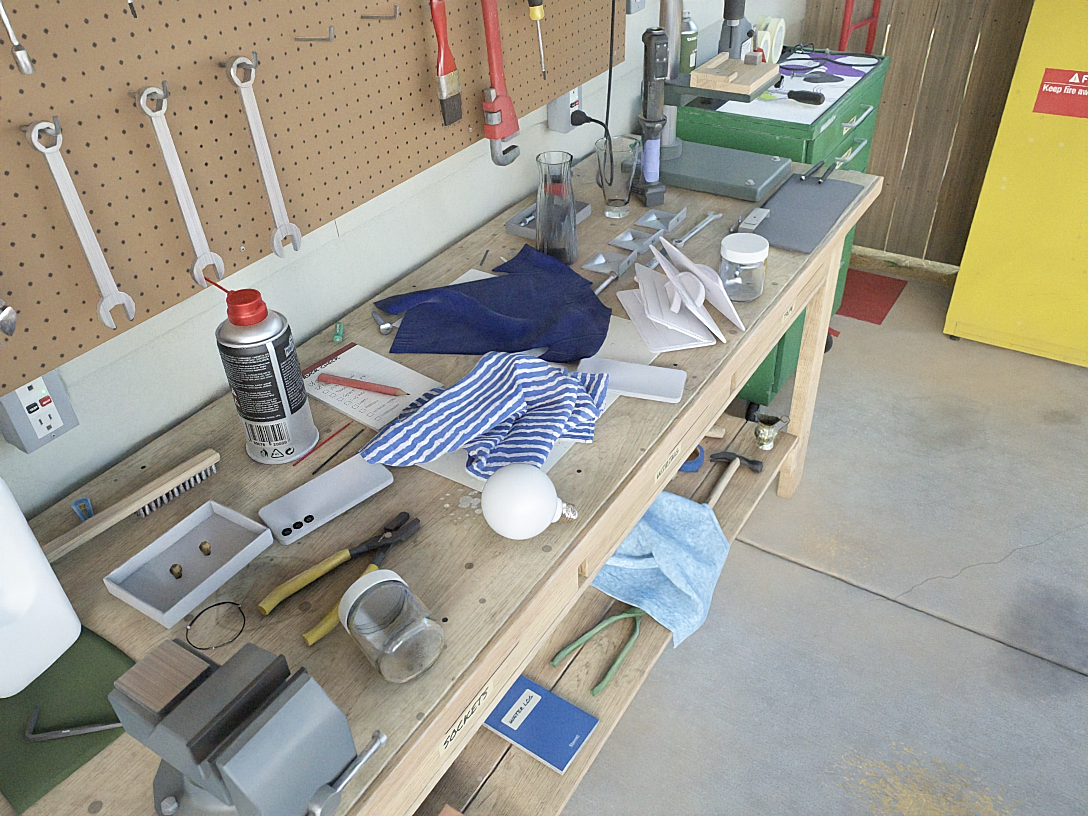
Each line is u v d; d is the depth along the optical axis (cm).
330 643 99.4
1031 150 258.2
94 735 91.1
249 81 118.5
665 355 143.5
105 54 106.0
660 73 174.4
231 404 137.4
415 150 157.2
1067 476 248.9
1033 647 203.6
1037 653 202.5
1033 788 177.1
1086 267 266.5
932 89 314.6
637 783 180.5
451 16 155.0
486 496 107.4
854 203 187.0
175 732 73.7
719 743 186.9
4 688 93.4
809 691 196.2
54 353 111.4
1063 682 196.0
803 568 225.1
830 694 195.4
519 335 149.2
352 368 143.1
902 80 318.5
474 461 122.6
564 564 107.9
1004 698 193.3
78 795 86.3
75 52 103.0
